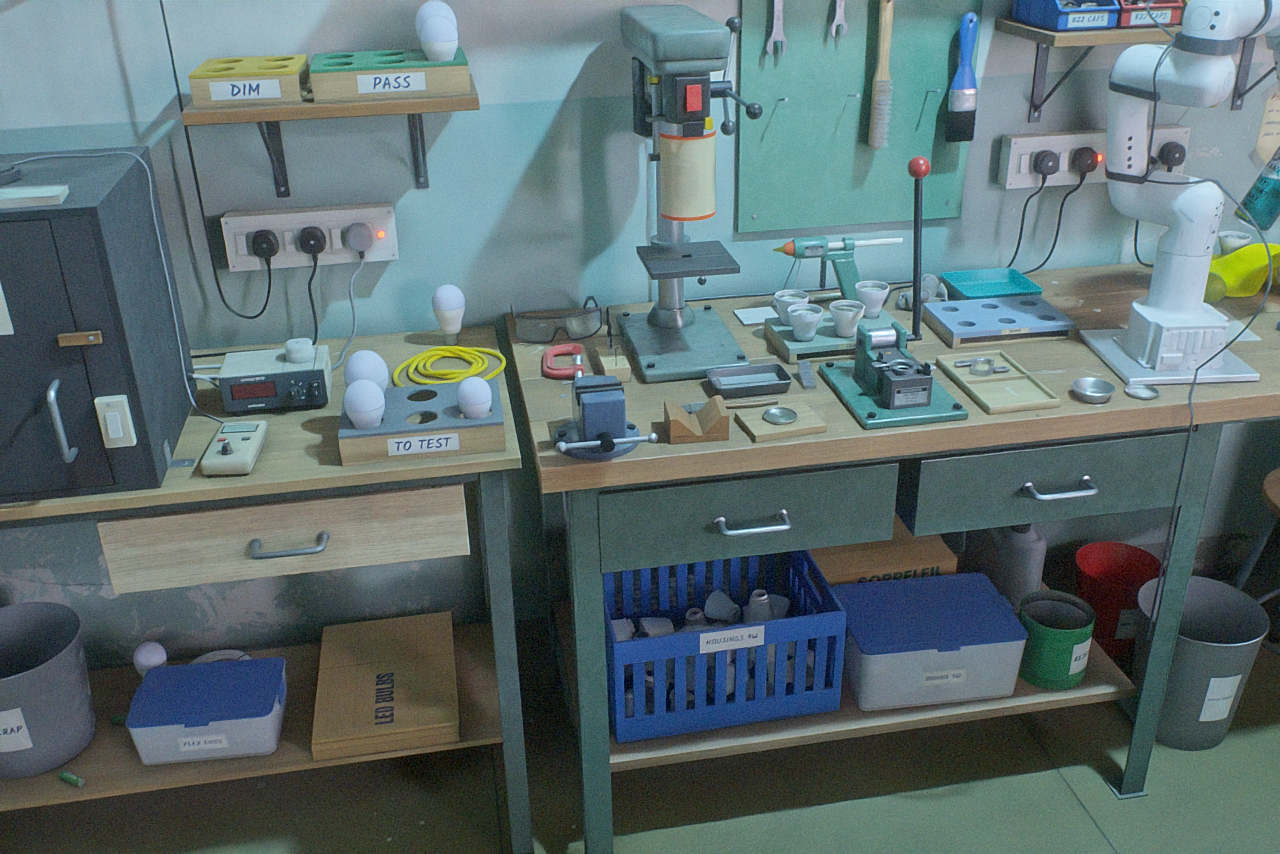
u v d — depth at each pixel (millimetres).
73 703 2022
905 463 1832
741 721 2053
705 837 2103
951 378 1869
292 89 1763
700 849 2078
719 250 1904
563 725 2378
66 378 1548
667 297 2025
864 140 2156
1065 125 2228
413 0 1925
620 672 1953
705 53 1702
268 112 1750
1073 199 2297
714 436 1687
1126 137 1813
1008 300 2104
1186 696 2216
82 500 1611
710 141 2116
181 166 1970
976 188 2250
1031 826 2112
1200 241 1800
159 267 1756
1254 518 2734
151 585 1700
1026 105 2196
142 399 1588
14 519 1603
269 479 1655
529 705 2436
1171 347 1834
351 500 1700
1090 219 2323
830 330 1990
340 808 2183
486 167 2063
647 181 2127
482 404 1698
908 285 2255
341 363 2027
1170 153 2213
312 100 1795
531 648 2520
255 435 1718
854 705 2112
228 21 1888
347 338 2131
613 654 1939
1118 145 1821
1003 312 2051
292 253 2023
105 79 1892
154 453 1622
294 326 2123
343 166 2018
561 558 2383
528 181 2087
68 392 1556
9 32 1838
